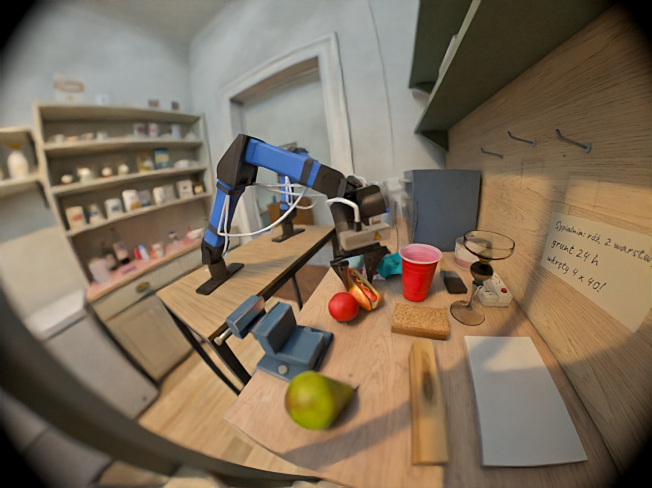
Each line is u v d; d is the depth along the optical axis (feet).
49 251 1.287
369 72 2.564
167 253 3.332
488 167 1.297
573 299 0.409
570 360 0.335
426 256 1.246
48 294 1.187
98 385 1.151
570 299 0.427
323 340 0.893
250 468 0.403
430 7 0.715
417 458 0.292
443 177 1.586
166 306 1.421
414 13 1.712
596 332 0.251
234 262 2.020
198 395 2.436
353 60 2.542
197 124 4.275
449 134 2.254
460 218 1.660
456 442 0.341
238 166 1.110
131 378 1.736
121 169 2.495
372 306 1.184
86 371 1.058
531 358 0.482
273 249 2.398
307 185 1.149
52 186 1.180
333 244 3.281
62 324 0.924
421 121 1.951
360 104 2.898
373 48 2.313
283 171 1.153
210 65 3.477
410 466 0.314
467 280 1.285
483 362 0.587
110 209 2.336
